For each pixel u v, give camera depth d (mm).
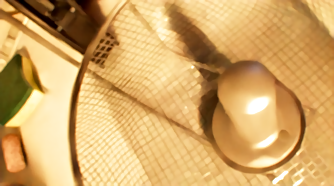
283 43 212
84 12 224
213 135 193
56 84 309
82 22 238
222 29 242
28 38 381
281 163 166
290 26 205
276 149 167
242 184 185
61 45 334
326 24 201
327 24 200
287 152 164
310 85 182
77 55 312
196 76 235
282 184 165
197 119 220
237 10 243
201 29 252
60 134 277
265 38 211
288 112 173
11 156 269
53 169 263
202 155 206
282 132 170
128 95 214
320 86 178
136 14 198
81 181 131
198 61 235
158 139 227
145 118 240
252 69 119
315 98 185
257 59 207
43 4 191
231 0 250
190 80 236
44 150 279
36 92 300
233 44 231
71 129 145
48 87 314
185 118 214
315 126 178
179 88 238
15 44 386
